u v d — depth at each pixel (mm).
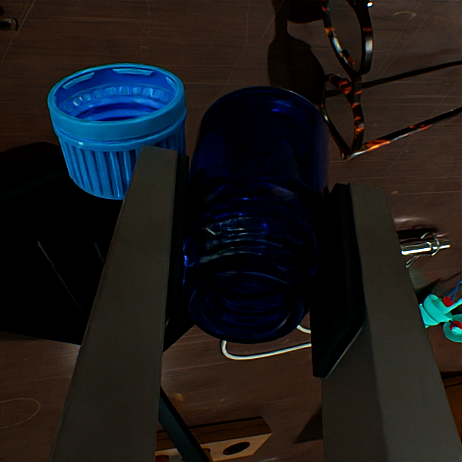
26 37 477
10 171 554
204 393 905
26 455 881
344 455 133
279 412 1011
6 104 509
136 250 135
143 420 114
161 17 497
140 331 124
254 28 527
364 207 155
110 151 155
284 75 568
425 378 130
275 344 870
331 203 159
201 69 539
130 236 137
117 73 169
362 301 140
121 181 160
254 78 561
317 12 534
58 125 157
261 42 538
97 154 157
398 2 550
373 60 586
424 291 888
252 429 986
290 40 545
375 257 146
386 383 128
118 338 122
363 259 145
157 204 143
